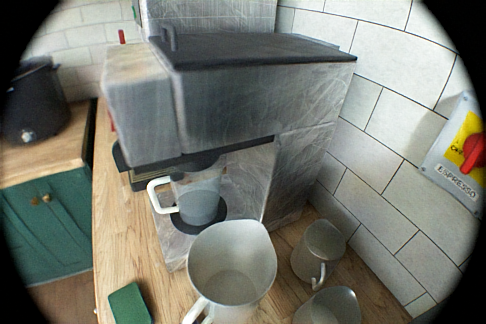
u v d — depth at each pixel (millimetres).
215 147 306
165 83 221
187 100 244
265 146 400
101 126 937
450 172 247
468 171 205
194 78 232
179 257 445
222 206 552
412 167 365
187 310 420
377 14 341
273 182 427
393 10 313
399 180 394
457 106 221
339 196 551
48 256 998
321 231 497
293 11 517
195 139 281
